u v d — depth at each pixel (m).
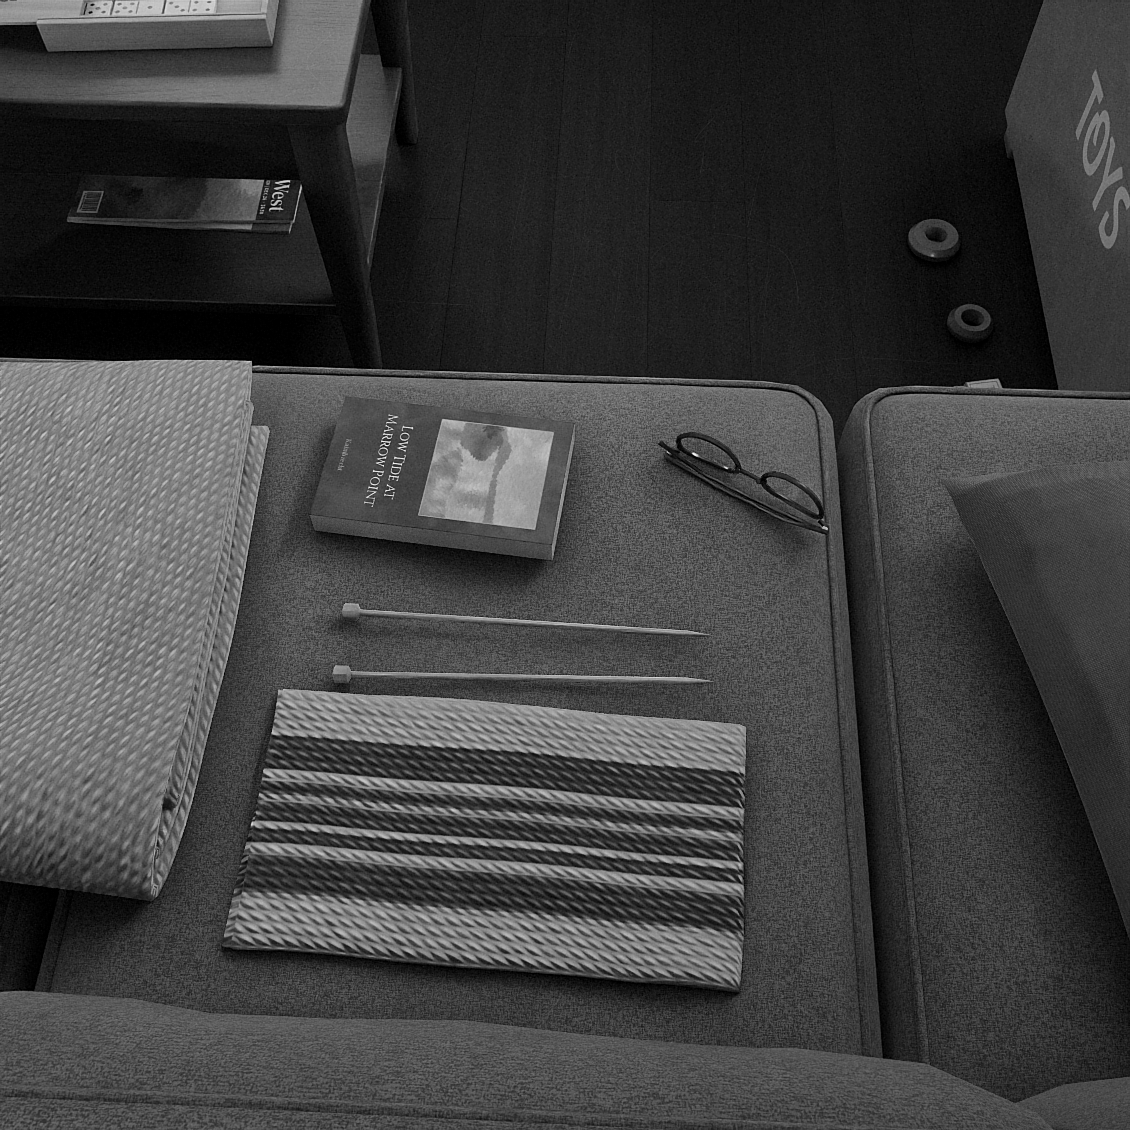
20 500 0.883
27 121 1.236
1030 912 0.780
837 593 0.919
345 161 1.268
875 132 1.770
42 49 1.213
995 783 0.824
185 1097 0.387
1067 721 0.777
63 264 1.479
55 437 0.905
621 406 0.986
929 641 0.885
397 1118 0.379
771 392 1.010
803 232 1.673
